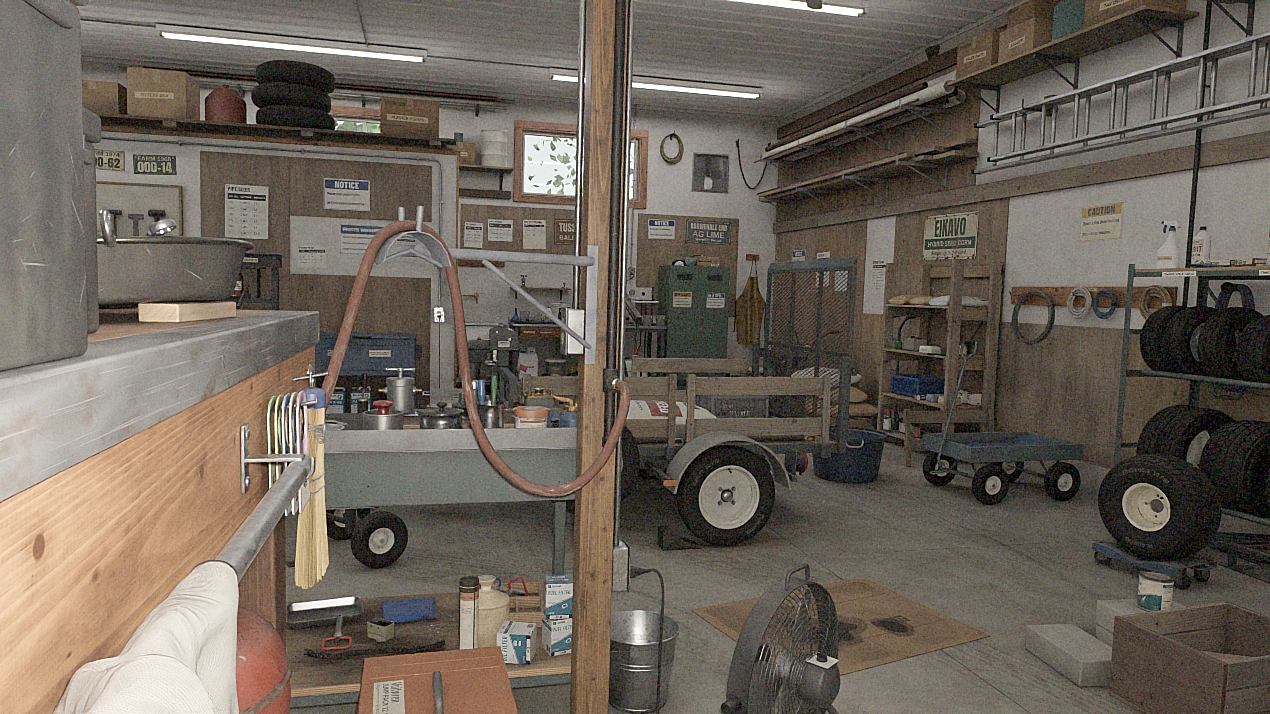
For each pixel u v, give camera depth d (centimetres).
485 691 172.5
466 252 182.8
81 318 43.4
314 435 107.1
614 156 199.4
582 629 211.5
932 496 532.7
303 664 221.3
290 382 105.4
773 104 998.1
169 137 629.4
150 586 52.8
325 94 649.3
